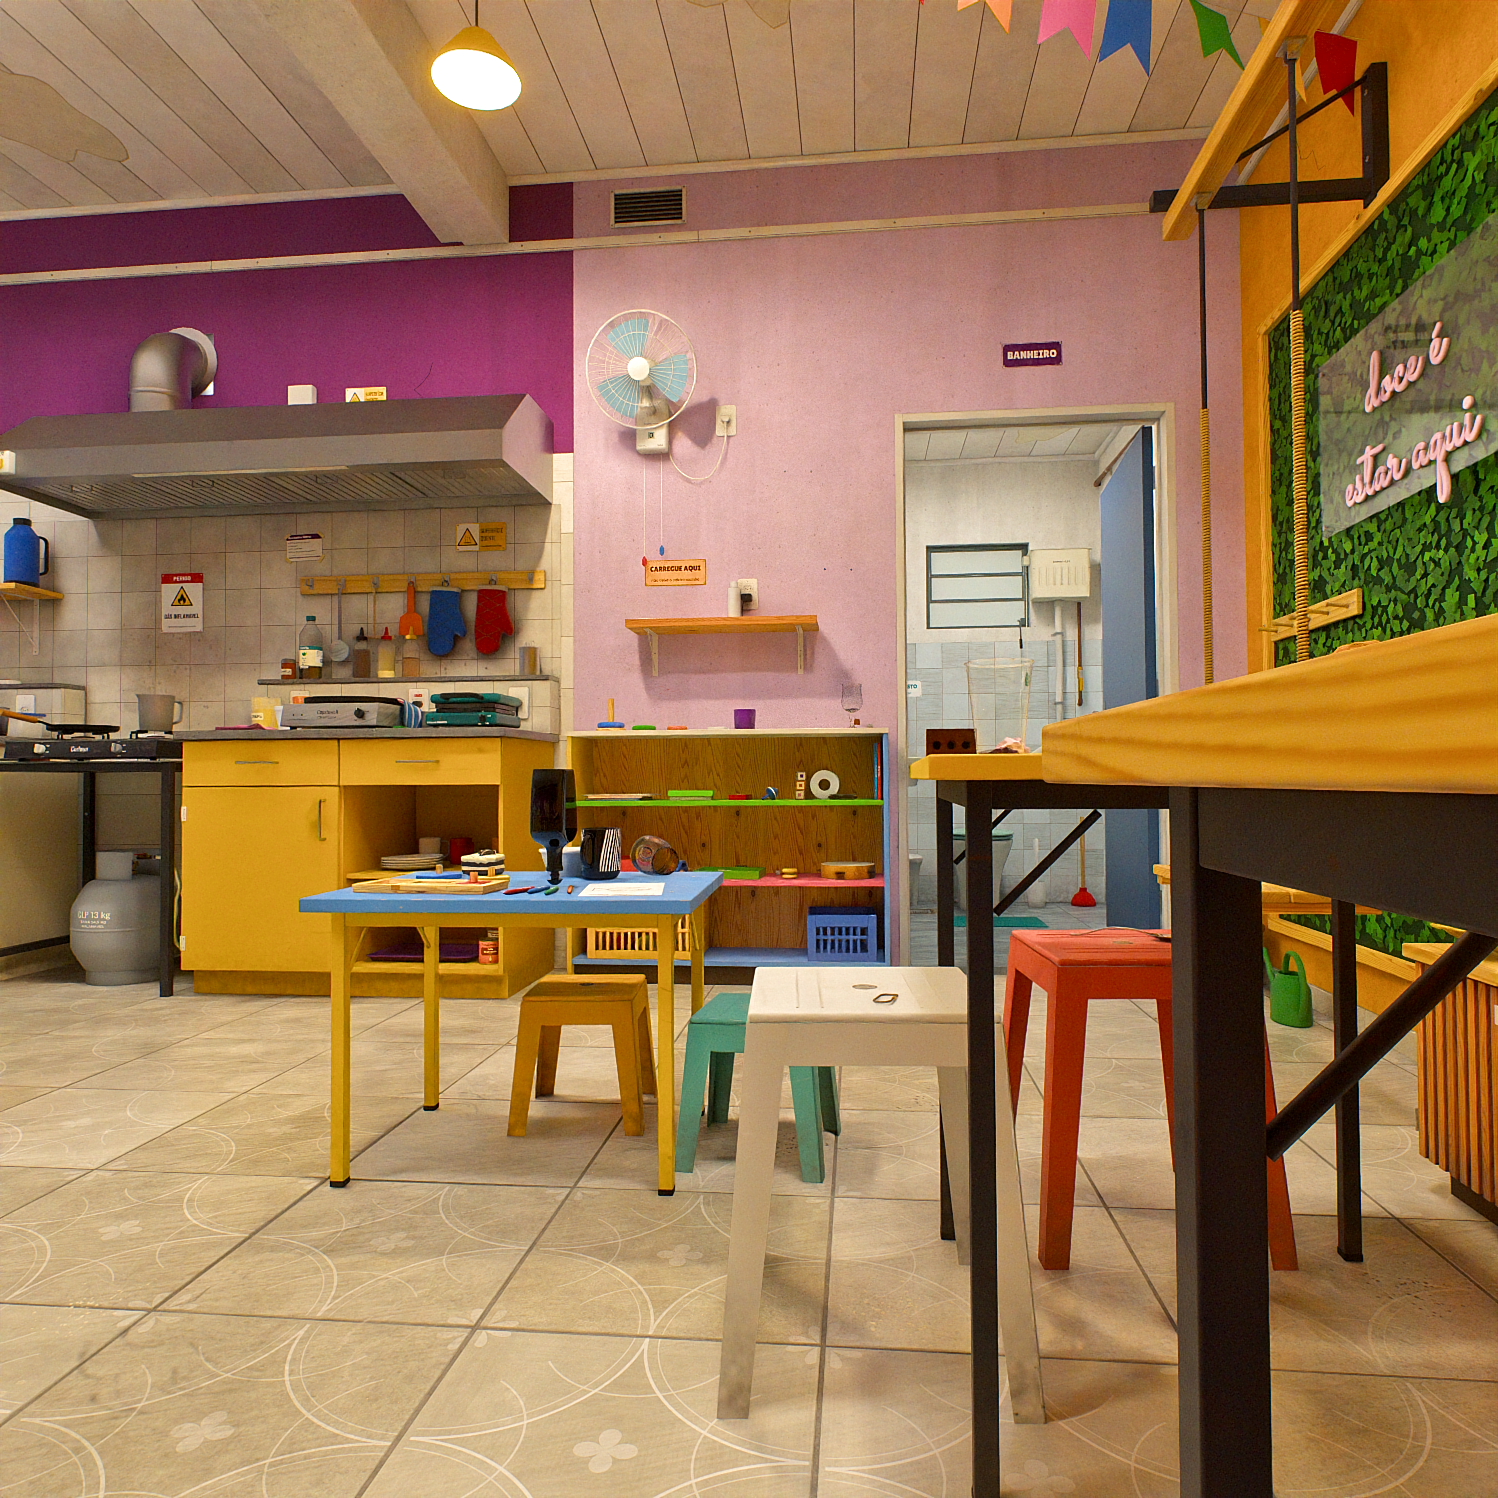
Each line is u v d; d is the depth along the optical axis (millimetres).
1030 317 3752
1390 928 2651
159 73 3369
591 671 3894
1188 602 3668
